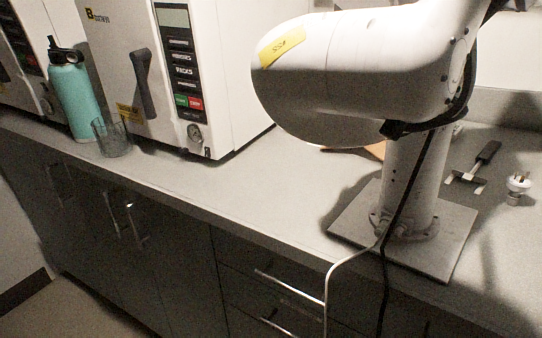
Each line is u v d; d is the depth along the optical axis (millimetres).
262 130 1009
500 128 983
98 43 907
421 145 548
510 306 532
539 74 915
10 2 937
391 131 270
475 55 315
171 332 1320
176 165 924
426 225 638
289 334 782
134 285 1307
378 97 257
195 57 746
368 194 757
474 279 571
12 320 1654
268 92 323
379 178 819
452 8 239
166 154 977
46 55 1018
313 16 295
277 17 937
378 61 246
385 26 247
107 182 1032
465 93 306
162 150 998
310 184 815
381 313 548
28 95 1143
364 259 618
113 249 1255
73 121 1026
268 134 1042
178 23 728
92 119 1042
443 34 233
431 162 563
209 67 769
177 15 719
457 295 548
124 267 1278
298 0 1003
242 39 839
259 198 782
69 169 1139
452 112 295
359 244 638
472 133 970
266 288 825
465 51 260
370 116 285
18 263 1671
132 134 1097
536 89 931
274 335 905
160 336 1518
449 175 812
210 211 755
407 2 313
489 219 684
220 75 805
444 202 720
